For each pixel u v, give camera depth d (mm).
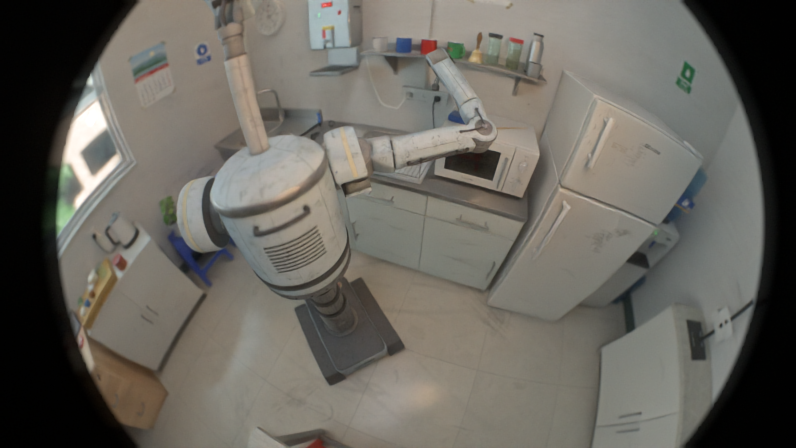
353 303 1340
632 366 857
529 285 1258
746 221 392
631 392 752
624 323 1421
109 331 552
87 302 435
